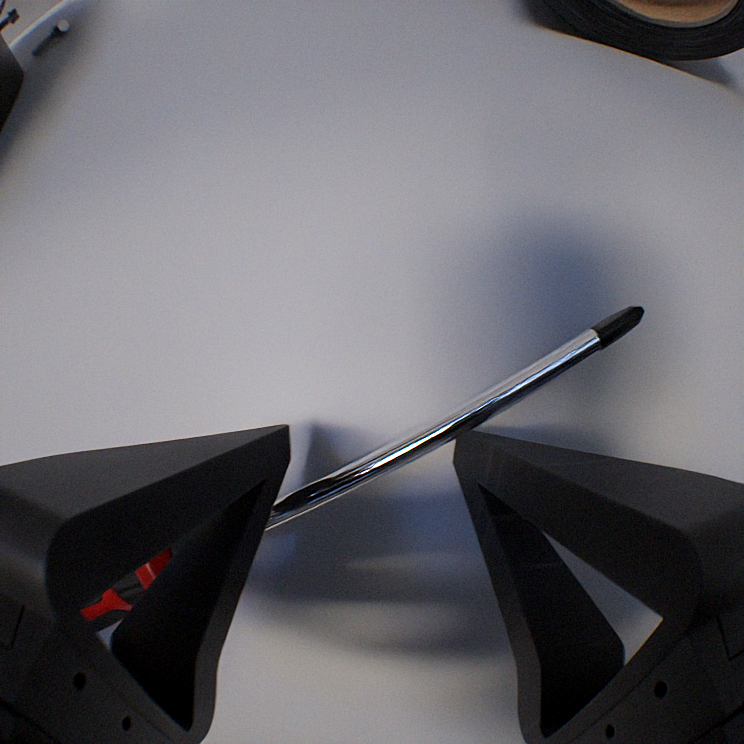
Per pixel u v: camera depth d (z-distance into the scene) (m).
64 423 0.121
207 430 0.115
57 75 0.154
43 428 0.122
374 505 0.108
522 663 0.053
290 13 0.134
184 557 0.064
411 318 0.113
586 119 0.115
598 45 0.119
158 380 0.118
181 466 0.051
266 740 0.101
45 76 0.157
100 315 0.123
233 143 0.126
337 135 0.122
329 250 0.117
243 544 0.070
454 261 0.114
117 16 0.156
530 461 0.061
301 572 0.108
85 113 0.141
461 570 0.104
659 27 0.092
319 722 0.101
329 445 0.111
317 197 0.120
